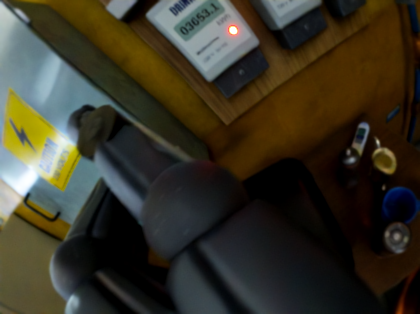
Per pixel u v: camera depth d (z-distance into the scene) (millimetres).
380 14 211
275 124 427
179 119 384
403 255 170
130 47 265
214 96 345
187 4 186
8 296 230
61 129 208
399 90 376
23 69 130
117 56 271
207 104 370
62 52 150
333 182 403
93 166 264
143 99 291
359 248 260
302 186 302
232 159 484
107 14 211
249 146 462
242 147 461
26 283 372
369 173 323
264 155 491
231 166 501
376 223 259
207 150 419
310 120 431
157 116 298
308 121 432
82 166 260
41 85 156
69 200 313
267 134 444
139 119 240
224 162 487
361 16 221
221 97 348
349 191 354
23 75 135
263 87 343
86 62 192
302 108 403
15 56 111
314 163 483
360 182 342
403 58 289
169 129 308
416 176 220
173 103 358
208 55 244
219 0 187
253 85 338
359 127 383
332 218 237
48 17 140
